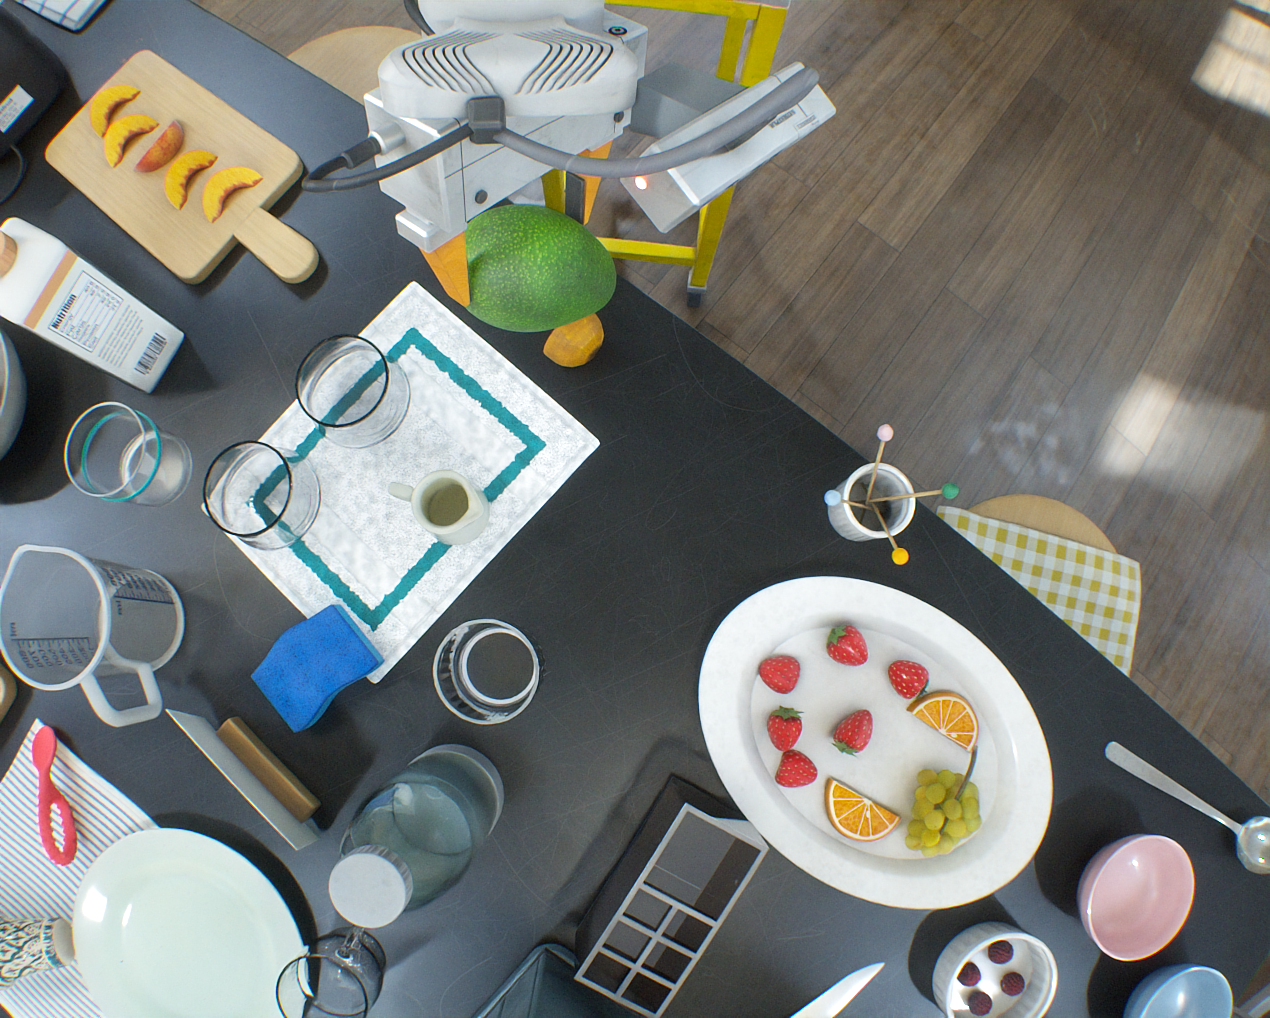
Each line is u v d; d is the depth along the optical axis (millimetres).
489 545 690
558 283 396
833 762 665
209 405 708
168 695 673
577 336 664
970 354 1680
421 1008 640
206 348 715
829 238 1711
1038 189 1740
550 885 657
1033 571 956
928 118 1759
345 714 674
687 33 1781
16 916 640
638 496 700
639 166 237
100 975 618
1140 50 1811
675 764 671
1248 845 657
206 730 631
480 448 701
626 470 703
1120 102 1783
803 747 667
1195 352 1692
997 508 973
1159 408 1672
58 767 661
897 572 694
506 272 386
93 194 719
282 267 708
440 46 253
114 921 634
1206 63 1814
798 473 704
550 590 689
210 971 635
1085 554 958
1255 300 1715
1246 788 668
